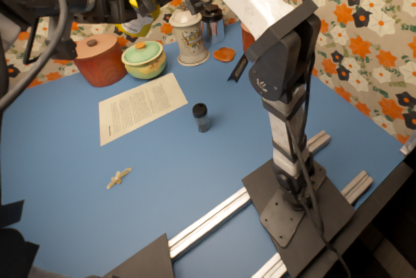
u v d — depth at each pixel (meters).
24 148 0.647
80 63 0.777
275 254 0.409
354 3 0.608
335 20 0.688
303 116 0.337
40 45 0.827
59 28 0.194
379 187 0.525
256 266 0.416
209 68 0.939
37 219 0.494
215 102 0.772
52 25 0.317
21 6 0.218
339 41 0.700
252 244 0.443
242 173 0.562
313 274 0.406
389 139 0.627
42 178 0.571
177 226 0.473
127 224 0.480
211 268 0.416
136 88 0.849
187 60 0.948
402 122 0.593
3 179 0.572
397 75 0.563
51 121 0.728
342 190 0.495
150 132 0.678
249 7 0.278
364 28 0.605
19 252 0.165
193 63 0.949
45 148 0.644
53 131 0.694
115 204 0.513
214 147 0.627
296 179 0.381
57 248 0.449
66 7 0.222
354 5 0.610
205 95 0.803
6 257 0.155
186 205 0.506
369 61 0.625
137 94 0.821
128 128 0.693
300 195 0.418
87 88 0.860
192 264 0.422
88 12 0.368
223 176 0.558
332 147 0.613
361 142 0.623
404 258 0.938
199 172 0.569
